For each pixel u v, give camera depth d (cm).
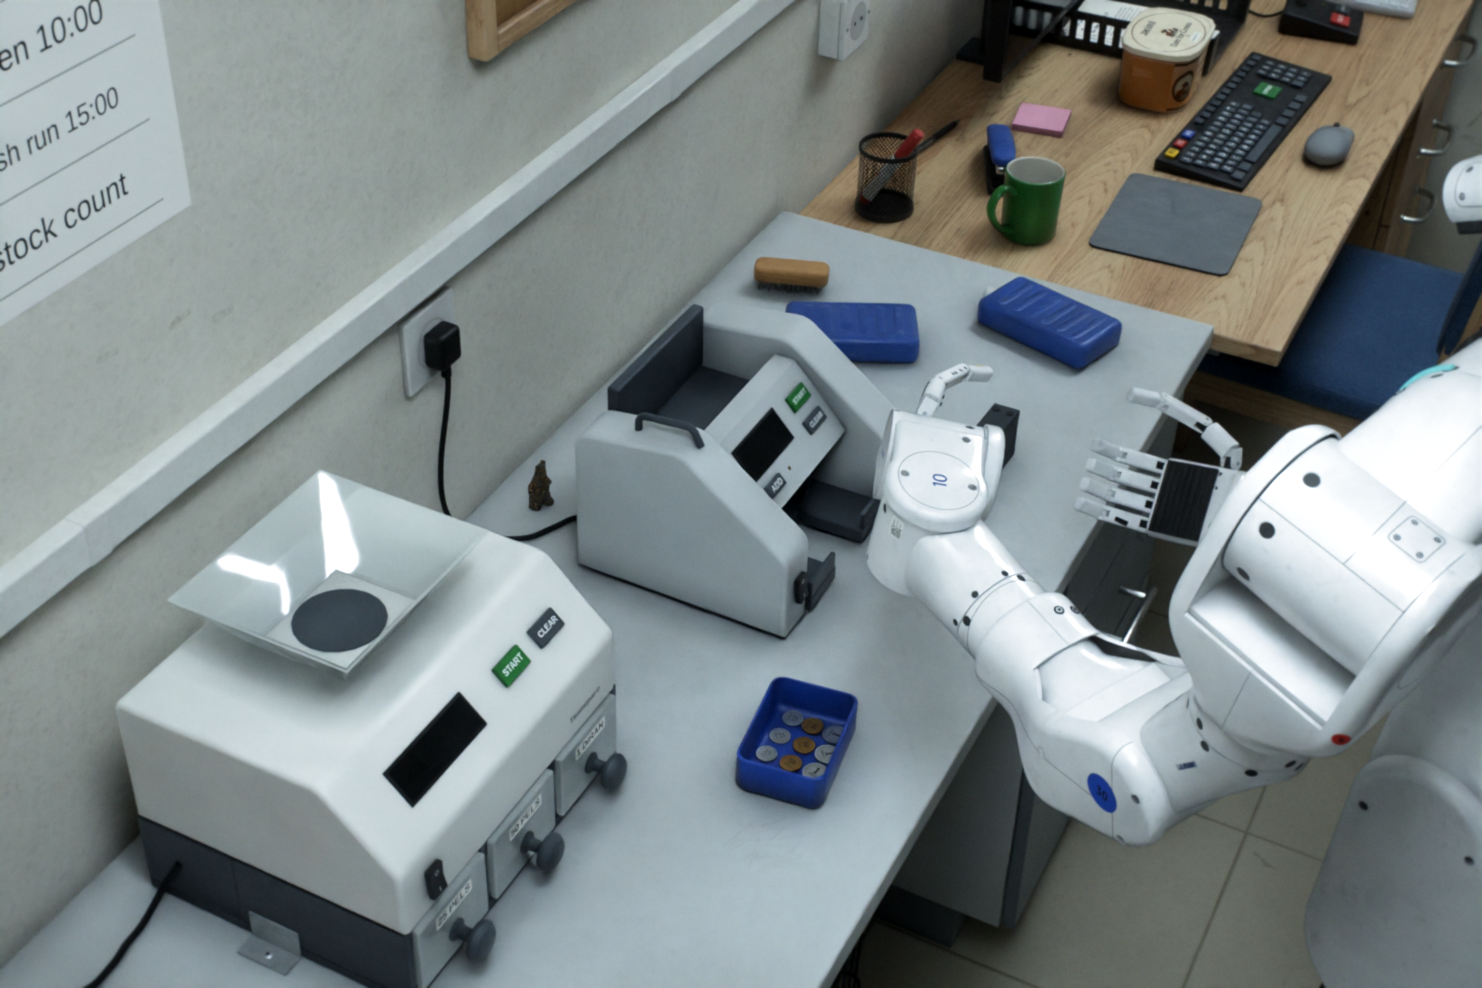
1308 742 117.4
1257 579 116.3
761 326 207.1
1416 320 297.0
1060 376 234.0
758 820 175.2
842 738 178.3
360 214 177.2
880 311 238.5
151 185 150.6
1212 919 265.5
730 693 188.5
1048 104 299.8
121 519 155.8
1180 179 281.0
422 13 176.9
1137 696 141.8
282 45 160.2
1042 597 147.0
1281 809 282.2
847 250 257.1
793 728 184.3
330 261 175.1
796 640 194.8
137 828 174.0
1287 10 320.1
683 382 208.4
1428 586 110.4
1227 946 261.9
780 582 190.0
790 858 171.7
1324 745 116.5
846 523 206.7
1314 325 296.9
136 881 168.2
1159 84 294.8
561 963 162.0
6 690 152.8
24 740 156.6
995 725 234.6
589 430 192.7
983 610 147.7
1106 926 264.1
